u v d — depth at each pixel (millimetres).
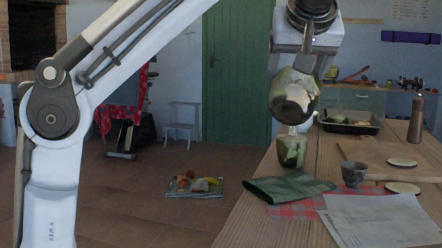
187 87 4087
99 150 3740
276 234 559
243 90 3871
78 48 255
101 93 306
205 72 3961
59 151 332
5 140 3788
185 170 3181
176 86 4132
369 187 740
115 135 4027
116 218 2242
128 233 2059
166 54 4087
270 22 3617
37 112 271
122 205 2438
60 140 295
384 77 3336
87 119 298
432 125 3262
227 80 3908
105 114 3377
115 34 300
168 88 4173
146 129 3587
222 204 2491
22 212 324
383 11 3203
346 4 3310
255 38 3701
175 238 2022
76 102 282
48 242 312
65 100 275
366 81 3254
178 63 4060
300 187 743
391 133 1236
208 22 3835
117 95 3207
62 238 321
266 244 530
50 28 4453
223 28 3794
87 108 296
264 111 3842
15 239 375
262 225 590
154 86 4231
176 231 2104
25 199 309
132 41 299
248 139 3974
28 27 4558
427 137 1175
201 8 316
